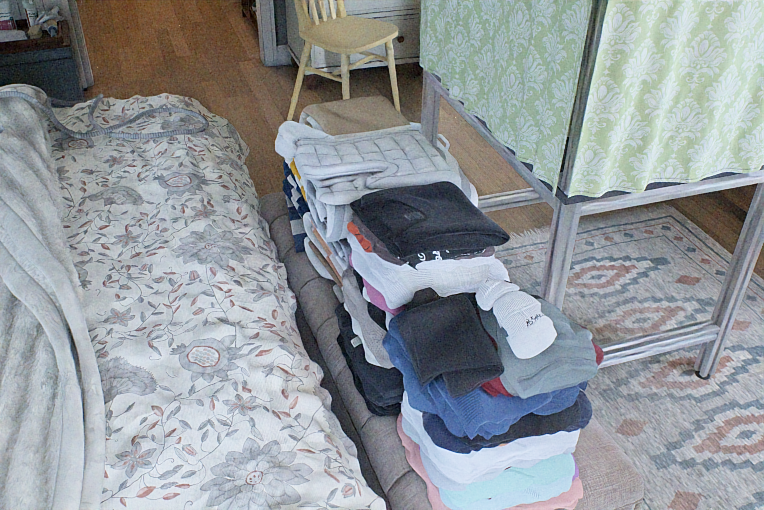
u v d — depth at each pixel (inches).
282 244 84.77
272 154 138.89
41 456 45.68
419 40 94.71
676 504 77.21
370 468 63.16
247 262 65.38
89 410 48.31
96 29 193.46
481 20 74.52
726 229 119.98
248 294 61.14
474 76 78.22
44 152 73.24
